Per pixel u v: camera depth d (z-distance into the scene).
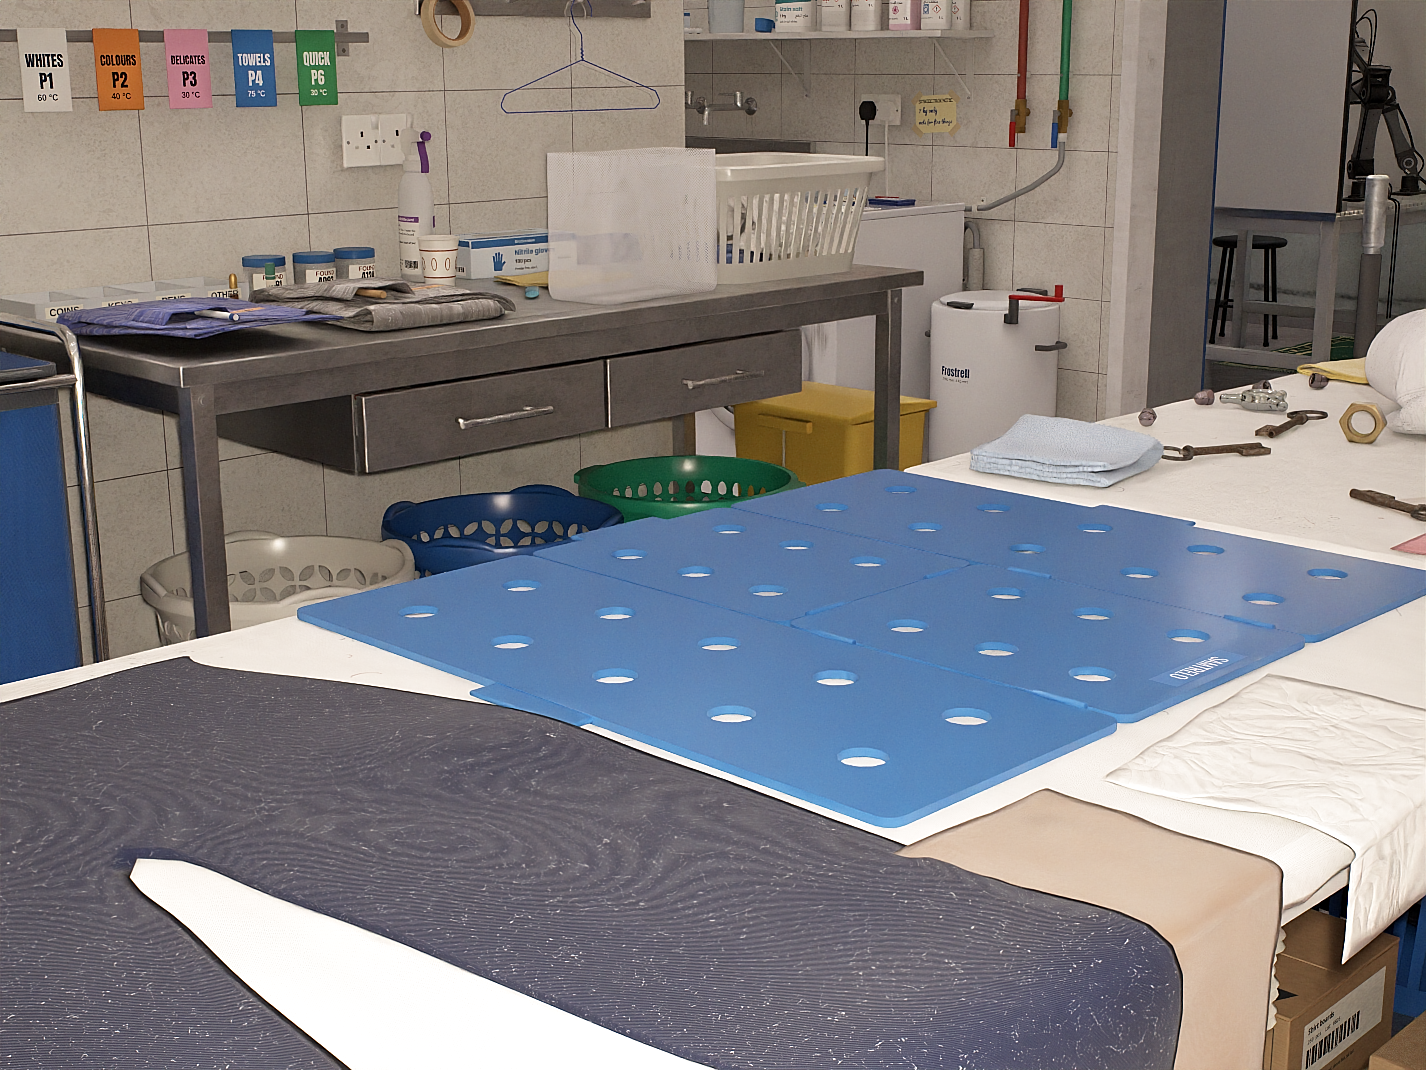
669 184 3.201
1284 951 1.984
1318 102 6.404
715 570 1.540
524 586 1.517
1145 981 0.878
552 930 0.914
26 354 2.786
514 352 2.838
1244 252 8.083
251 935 0.921
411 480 3.499
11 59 2.840
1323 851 1.031
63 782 1.103
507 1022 0.838
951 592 1.472
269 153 3.174
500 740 1.151
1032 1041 0.820
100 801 1.075
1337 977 1.928
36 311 2.762
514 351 2.838
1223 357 6.845
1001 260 5.410
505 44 3.481
